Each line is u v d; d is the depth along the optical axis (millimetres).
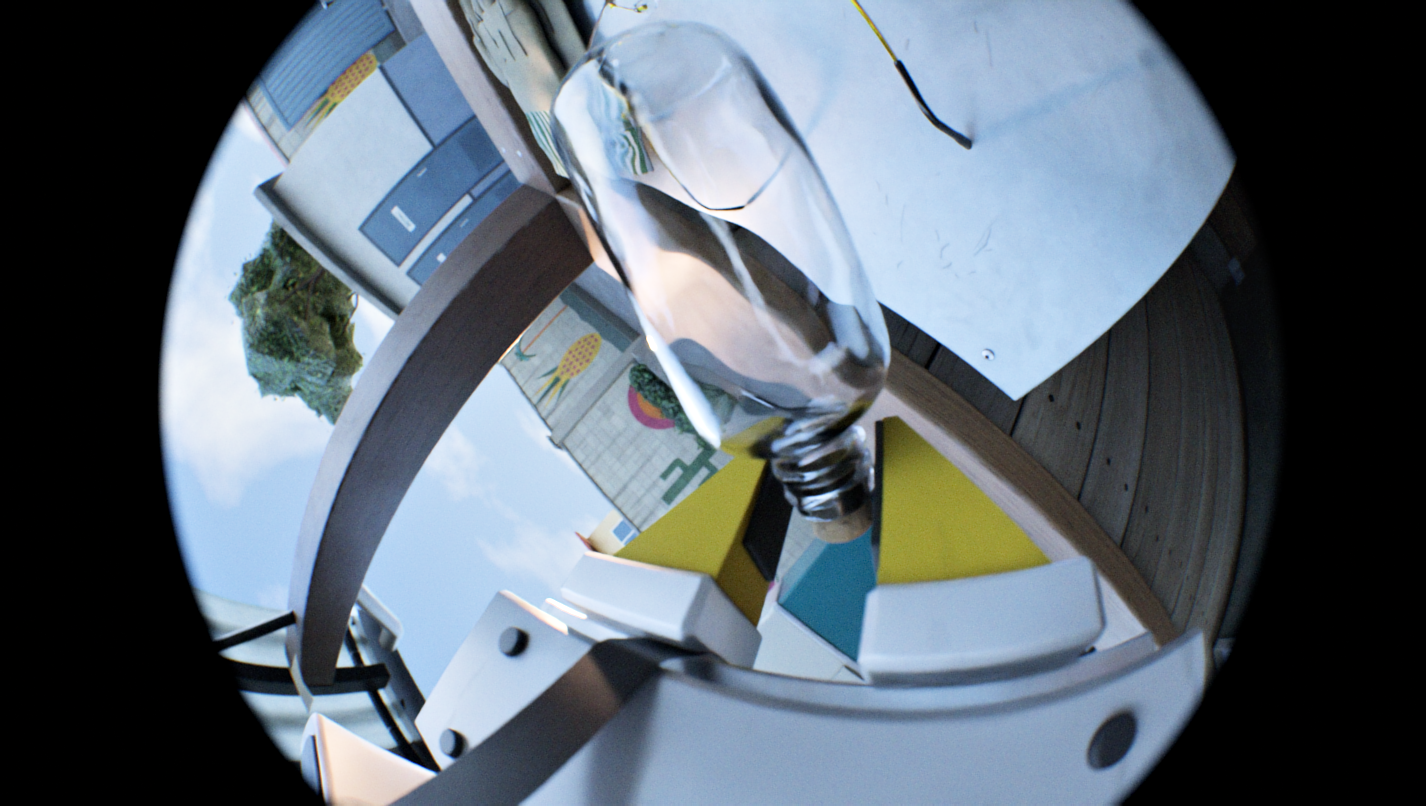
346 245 2099
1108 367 208
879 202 135
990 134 71
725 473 77
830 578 1998
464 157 2794
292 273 2805
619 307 6357
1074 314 92
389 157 1979
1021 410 218
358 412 328
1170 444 153
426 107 1944
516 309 451
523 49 126
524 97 179
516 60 138
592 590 54
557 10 103
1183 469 135
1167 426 161
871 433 297
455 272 379
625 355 6759
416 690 642
